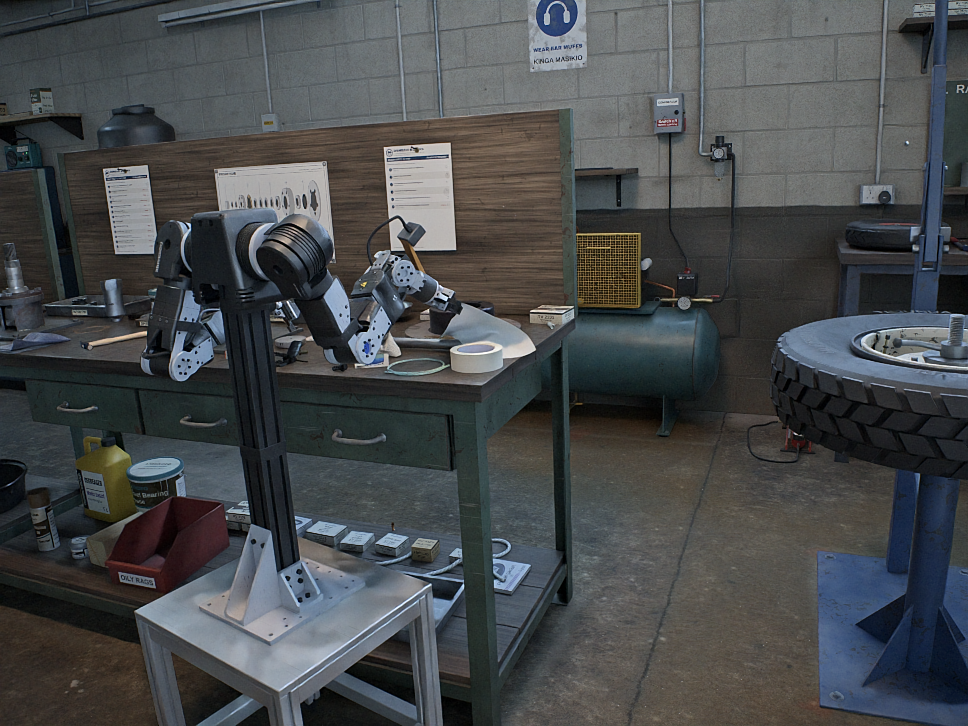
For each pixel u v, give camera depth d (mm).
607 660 2033
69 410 1946
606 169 3531
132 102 4875
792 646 2040
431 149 2132
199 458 3667
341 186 2274
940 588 1824
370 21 4129
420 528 2848
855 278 3034
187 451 3769
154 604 1526
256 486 1445
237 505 2580
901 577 2319
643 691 1903
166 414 1876
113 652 2154
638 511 2894
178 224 1398
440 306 1603
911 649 1884
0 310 2285
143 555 2341
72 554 2382
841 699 1808
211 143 2411
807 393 1628
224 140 2389
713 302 3544
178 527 2483
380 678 1841
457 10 3936
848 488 2982
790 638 2075
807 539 2608
